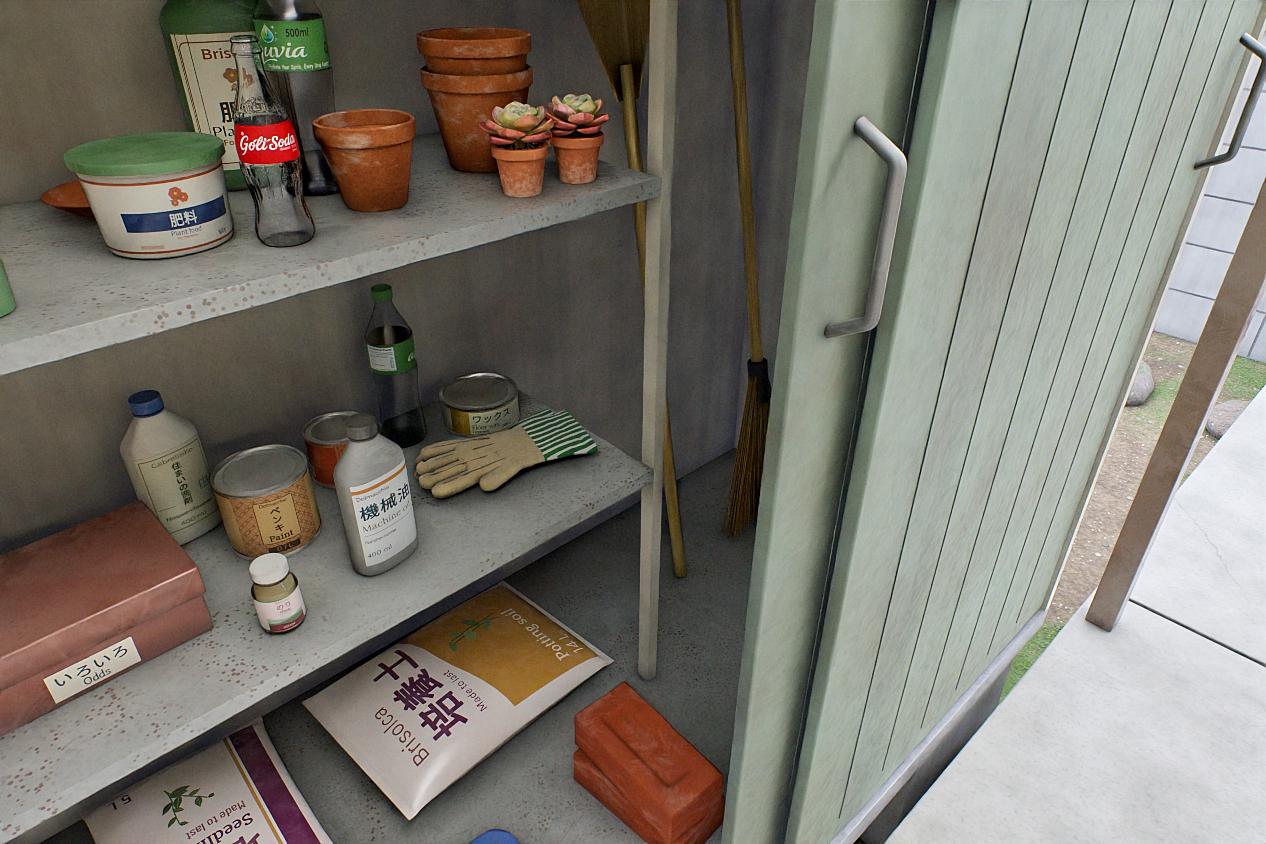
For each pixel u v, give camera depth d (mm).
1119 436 2874
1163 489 1434
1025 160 722
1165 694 1479
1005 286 806
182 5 816
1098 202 900
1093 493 2586
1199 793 1311
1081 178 835
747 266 1607
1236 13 974
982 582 1196
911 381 738
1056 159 766
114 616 829
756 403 1715
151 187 694
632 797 1150
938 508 928
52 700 820
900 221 637
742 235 1592
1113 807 1289
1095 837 1247
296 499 1006
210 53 839
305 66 828
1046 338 954
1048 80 691
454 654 1363
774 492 707
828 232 603
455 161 986
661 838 1143
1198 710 1449
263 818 1135
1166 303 3548
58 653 802
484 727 1261
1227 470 2086
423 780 1192
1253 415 2320
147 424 962
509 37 990
